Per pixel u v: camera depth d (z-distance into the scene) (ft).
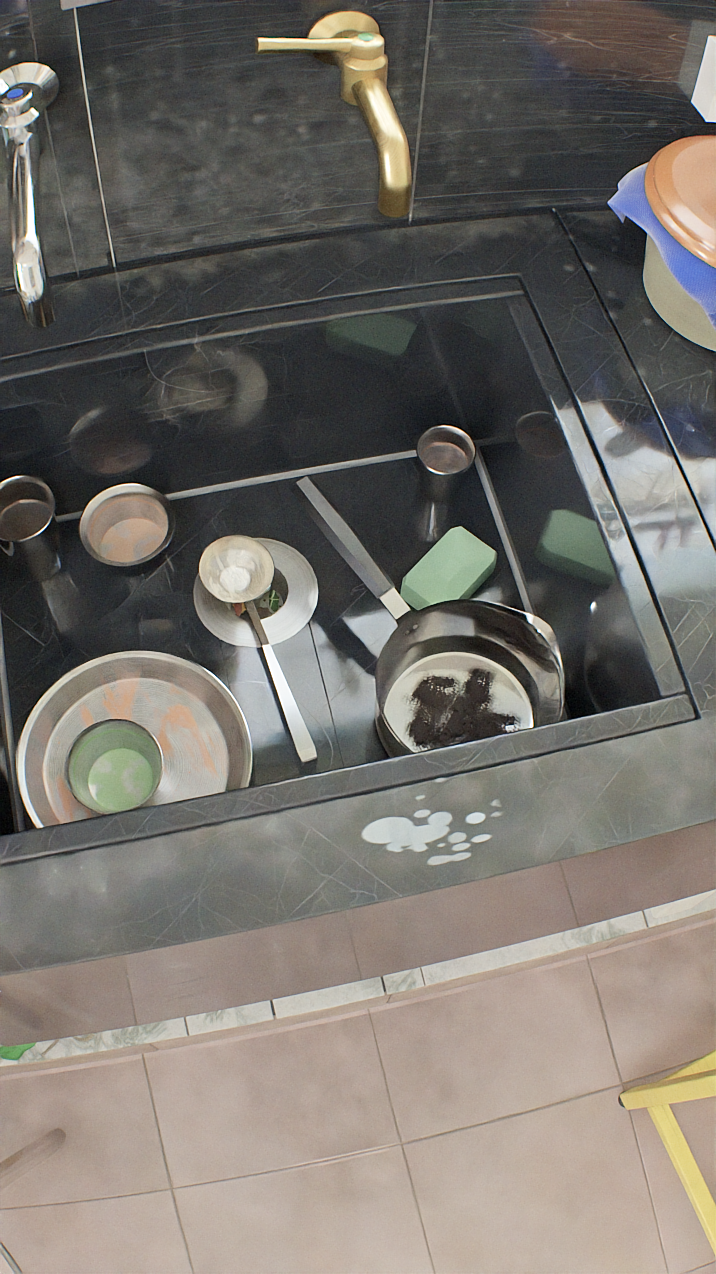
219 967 2.689
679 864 2.912
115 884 2.338
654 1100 4.048
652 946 4.838
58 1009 2.817
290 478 3.675
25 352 2.943
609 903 3.229
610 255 3.162
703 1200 3.949
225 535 3.577
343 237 3.150
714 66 2.633
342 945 2.774
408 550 3.571
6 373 2.915
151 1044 4.360
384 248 3.134
